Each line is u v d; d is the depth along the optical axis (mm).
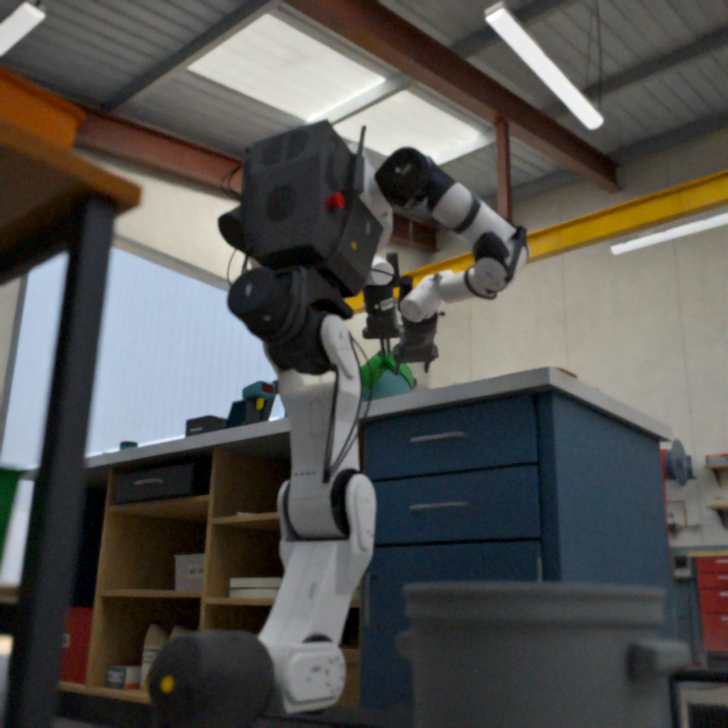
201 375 12551
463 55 5946
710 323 7382
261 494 2594
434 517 1849
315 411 1631
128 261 14951
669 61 6458
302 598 1512
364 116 7052
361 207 1688
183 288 13460
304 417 1643
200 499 2483
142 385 13639
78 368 878
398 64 5432
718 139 7742
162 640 2587
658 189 8044
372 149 7792
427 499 1875
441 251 9792
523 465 1788
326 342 1587
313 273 1595
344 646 2142
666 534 2130
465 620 935
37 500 841
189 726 1179
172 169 6735
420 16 5662
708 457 6905
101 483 3264
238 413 2935
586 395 1821
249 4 5247
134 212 6518
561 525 1667
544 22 5876
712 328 7359
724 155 7664
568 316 8398
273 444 2401
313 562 1564
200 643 1221
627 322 7936
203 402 12362
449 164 8339
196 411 12430
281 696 1305
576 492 1748
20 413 16488
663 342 7641
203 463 2542
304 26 5626
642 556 1977
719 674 1637
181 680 1189
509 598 913
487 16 4027
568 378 1761
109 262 932
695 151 7872
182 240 6864
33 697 780
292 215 1614
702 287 7511
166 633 2632
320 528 1599
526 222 9039
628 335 7897
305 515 1600
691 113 7643
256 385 2542
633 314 7913
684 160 7928
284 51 5913
